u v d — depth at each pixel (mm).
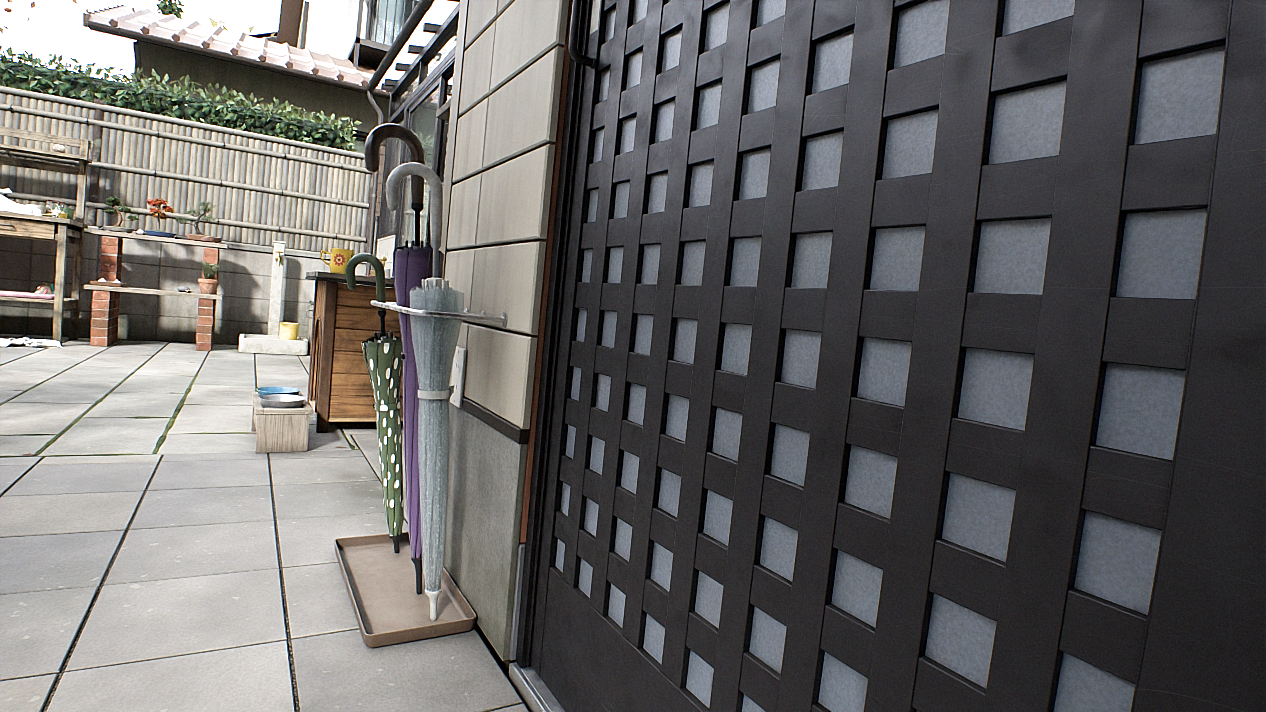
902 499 468
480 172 1282
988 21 429
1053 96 399
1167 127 346
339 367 2498
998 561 410
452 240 1401
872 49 512
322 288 2650
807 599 539
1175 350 332
